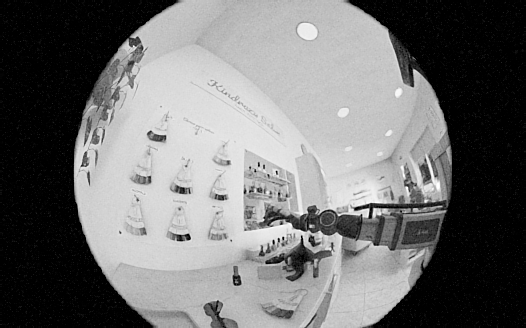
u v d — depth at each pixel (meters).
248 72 1.217
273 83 1.410
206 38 0.597
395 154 2.931
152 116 0.332
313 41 0.688
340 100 1.562
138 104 0.266
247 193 0.678
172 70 0.427
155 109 0.344
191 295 0.143
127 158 0.233
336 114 1.906
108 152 0.144
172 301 0.081
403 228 0.094
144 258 0.173
